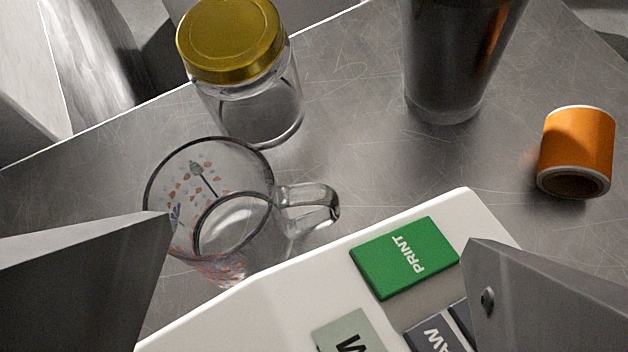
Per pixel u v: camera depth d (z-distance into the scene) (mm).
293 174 379
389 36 428
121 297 105
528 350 93
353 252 220
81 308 87
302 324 198
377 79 409
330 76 417
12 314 66
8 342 66
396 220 242
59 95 653
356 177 370
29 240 83
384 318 208
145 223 116
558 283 84
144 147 410
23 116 511
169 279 354
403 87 402
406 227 235
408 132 382
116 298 102
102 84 912
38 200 400
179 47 313
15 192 407
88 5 1152
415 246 230
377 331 203
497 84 391
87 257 87
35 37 670
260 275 208
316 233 355
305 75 421
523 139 366
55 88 650
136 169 401
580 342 76
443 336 204
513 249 118
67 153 418
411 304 215
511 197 347
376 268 217
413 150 374
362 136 386
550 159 318
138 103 1177
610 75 380
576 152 309
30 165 418
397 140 380
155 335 202
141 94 1280
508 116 376
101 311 95
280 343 193
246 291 204
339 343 195
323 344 193
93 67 907
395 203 357
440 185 358
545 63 393
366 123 391
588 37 399
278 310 199
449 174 361
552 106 375
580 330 77
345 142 386
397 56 417
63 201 397
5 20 592
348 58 423
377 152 378
